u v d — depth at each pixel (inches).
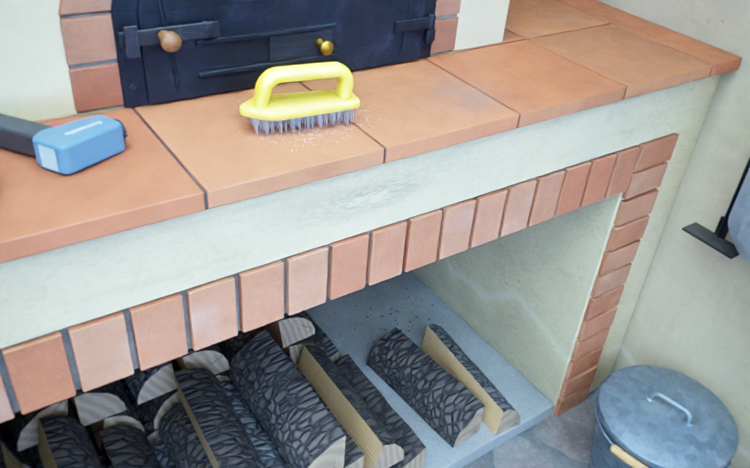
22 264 29.24
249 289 37.36
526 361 72.84
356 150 36.49
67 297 31.29
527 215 49.55
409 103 41.98
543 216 50.85
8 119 33.02
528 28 55.71
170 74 37.85
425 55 48.16
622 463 58.25
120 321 33.54
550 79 47.26
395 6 44.23
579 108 45.52
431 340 73.79
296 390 55.82
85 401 54.06
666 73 50.20
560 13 59.77
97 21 34.82
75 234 29.18
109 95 37.05
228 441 51.75
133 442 55.46
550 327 68.30
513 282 71.01
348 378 67.15
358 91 42.69
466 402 65.74
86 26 34.63
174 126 36.65
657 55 53.21
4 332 30.34
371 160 36.89
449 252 46.31
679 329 66.83
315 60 42.75
